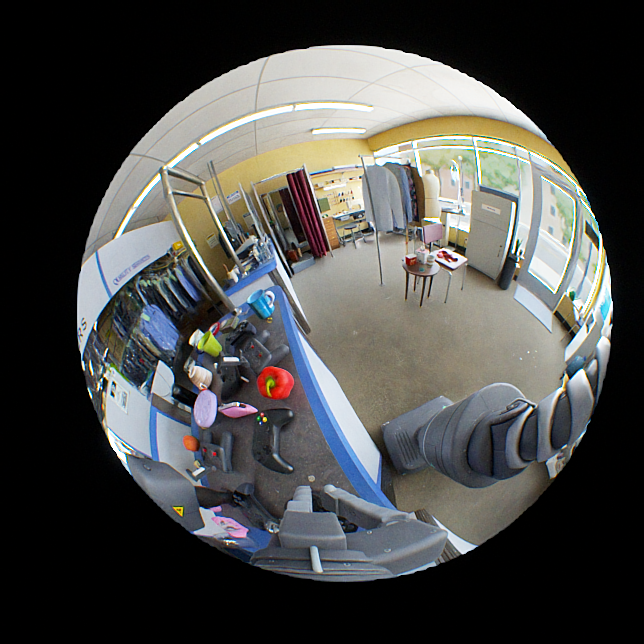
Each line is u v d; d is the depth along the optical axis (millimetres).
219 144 531
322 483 153
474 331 1159
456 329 1247
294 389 315
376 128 1425
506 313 1123
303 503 57
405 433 658
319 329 1688
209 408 226
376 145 2074
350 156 2332
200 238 1957
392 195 1077
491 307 1261
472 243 1591
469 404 224
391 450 624
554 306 638
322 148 1978
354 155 2338
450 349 1133
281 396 262
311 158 2080
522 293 1174
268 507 90
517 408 93
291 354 391
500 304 1235
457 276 1780
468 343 1103
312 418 260
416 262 1386
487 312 1240
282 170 2028
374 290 1950
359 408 1010
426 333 1324
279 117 592
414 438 617
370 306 1759
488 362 900
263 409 285
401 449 591
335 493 90
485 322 1172
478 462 96
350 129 1393
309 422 254
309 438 228
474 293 1483
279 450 199
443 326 1318
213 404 240
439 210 1445
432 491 368
